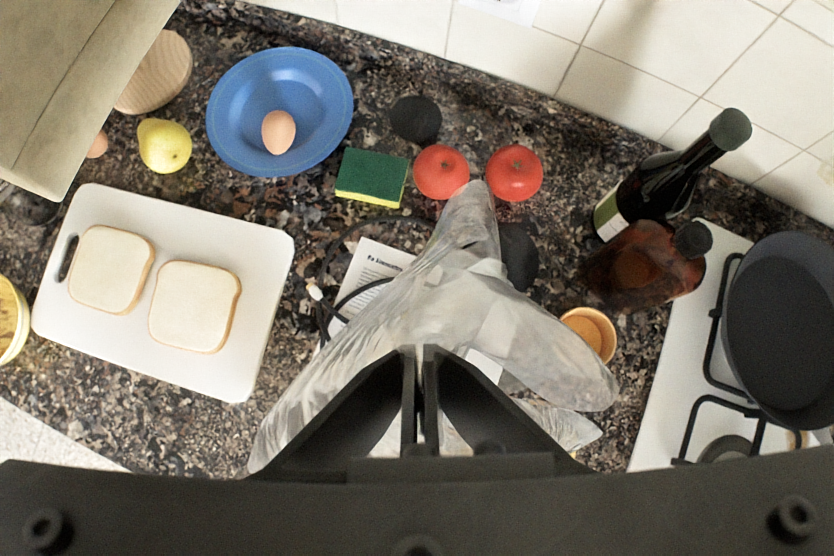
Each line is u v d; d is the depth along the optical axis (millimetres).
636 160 670
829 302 588
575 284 630
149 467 557
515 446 99
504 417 99
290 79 666
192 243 605
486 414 105
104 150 621
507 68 622
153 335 567
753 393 557
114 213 608
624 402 602
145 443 562
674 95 546
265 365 591
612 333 587
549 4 494
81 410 565
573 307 624
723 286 614
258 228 613
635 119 617
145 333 579
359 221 634
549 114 652
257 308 593
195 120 653
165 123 588
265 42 684
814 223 627
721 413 597
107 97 136
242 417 576
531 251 625
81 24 113
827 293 590
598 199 657
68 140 127
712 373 608
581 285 630
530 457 56
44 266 600
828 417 523
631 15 464
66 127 124
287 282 613
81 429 560
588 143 674
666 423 592
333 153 651
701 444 588
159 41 665
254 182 638
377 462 56
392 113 656
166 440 565
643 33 479
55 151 123
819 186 568
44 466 50
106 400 570
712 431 592
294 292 611
